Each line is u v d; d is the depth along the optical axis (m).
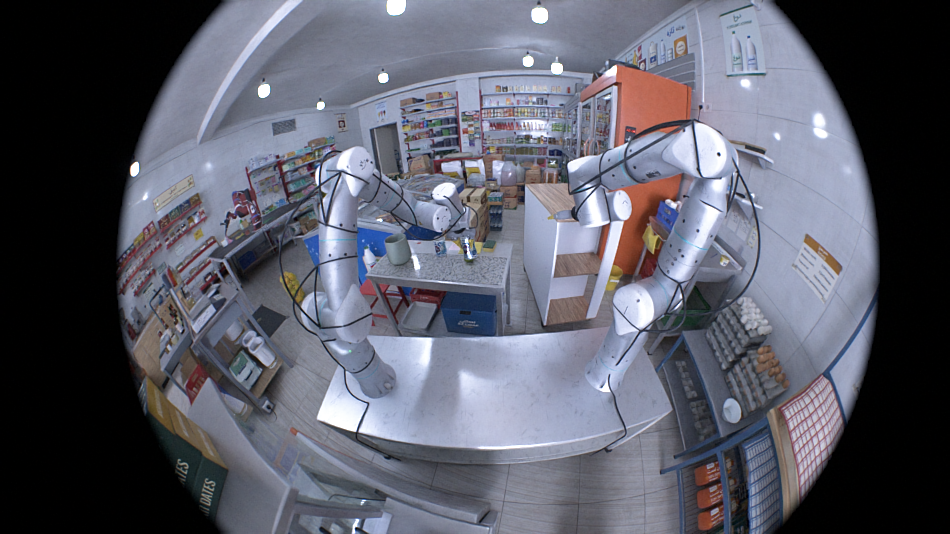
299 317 1.820
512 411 0.627
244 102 1.240
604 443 0.807
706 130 0.210
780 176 0.463
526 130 4.812
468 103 4.580
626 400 0.607
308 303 0.454
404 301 1.909
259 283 2.355
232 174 1.913
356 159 0.428
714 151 0.212
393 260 1.193
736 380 0.619
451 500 0.523
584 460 0.894
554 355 0.801
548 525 0.603
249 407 0.844
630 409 0.576
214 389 0.117
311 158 3.694
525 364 0.777
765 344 0.589
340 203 0.422
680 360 1.198
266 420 0.833
